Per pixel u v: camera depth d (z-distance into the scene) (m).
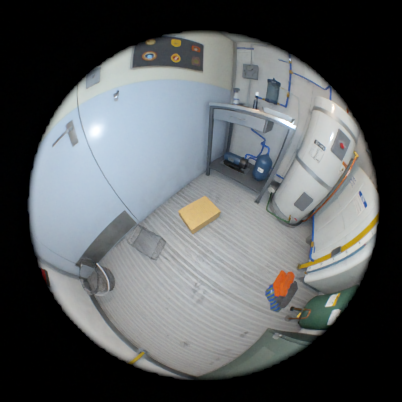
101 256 0.625
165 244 0.828
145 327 0.358
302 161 0.567
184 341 0.322
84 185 0.350
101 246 0.605
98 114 0.207
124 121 0.364
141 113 0.409
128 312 0.413
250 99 0.730
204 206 0.949
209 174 1.366
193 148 0.976
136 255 0.744
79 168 0.279
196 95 0.568
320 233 0.590
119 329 0.243
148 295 0.557
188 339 0.340
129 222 0.808
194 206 0.946
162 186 0.942
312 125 0.340
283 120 0.434
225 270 0.717
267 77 0.375
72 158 0.211
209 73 0.430
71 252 0.313
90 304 0.238
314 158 0.440
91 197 0.423
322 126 0.247
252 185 1.059
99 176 0.423
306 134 0.453
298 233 0.875
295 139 0.730
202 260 0.764
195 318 0.478
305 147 0.498
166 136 0.667
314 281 0.364
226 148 1.395
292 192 0.748
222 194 1.172
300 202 0.689
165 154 0.766
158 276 0.664
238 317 0.471
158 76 0.267
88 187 0.381
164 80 0.317
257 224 0.957
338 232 0.338
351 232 0.182
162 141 0.669
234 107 0.587
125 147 0.476
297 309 0.325
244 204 1.095
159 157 0.738
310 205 0.642
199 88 0.525
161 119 0.541
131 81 0.192
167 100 0.460
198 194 1.160
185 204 1.079
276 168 0.727
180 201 1.101
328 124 0.186
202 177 1.333
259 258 0.761
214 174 1.379
